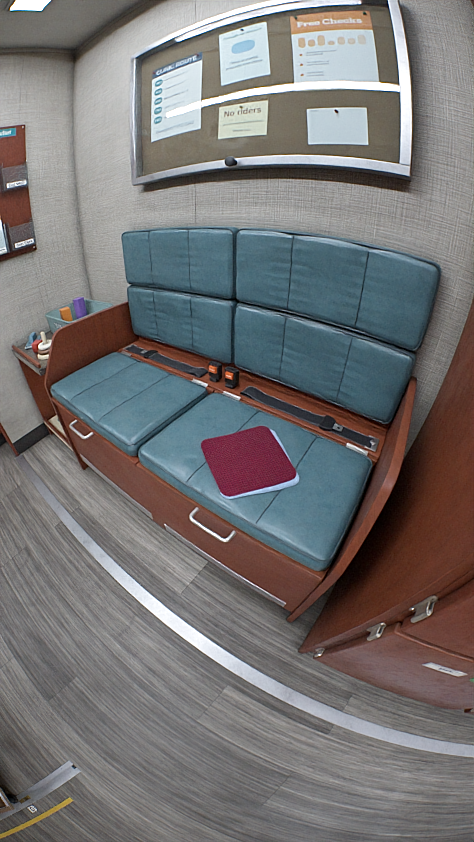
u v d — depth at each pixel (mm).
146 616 742
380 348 595
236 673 608
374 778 263
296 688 560
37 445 1321
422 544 303
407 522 426
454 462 319
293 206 566
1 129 474
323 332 664
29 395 1213
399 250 485
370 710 463
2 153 554
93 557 889
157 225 825
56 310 1121
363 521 409
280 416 793
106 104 576
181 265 811
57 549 896
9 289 923
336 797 238
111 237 978
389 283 503
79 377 931
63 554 883
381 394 650
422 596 233
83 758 334
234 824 194
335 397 747
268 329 757
